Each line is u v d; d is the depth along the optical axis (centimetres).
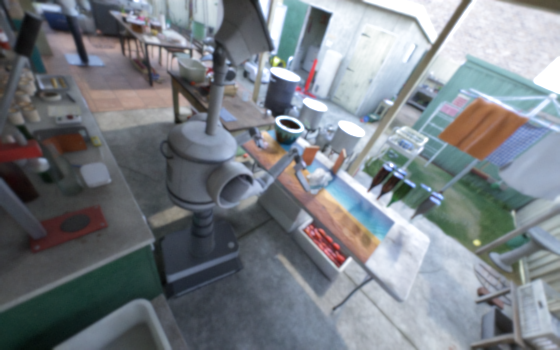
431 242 277.9
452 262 261.1
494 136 255.3
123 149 239.8
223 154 89.7
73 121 124.6
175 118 301.2
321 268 197.0
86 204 92.1
